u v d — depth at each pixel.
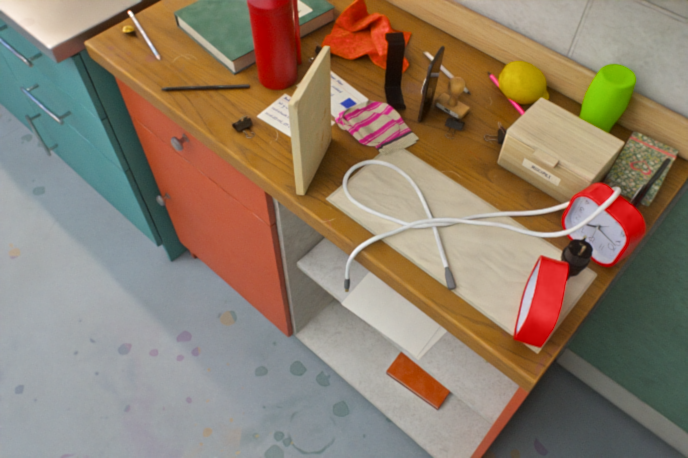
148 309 1.880
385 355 1.675
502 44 1.188
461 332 0.878
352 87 1.166
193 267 1.971
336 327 1.723
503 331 0.868
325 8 1.258
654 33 0.983
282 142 1.080
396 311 1.351
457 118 1.077
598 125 1.049
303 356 1.795
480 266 0.931
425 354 1.295
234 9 1.253
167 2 1.322
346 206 0.996
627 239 0.855
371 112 1.108
